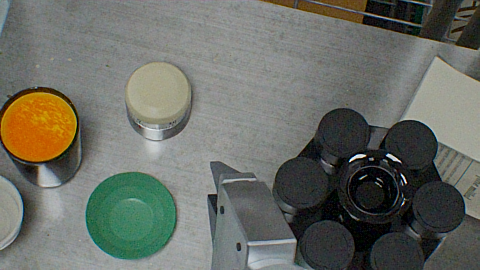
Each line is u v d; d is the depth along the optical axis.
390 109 1.131
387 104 1.133
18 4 1.146
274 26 1.153
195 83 1.129
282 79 1.135
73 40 1.136
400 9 2.050
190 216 1.086
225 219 0.829
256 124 1.119
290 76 1.137
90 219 1.061
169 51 1.138
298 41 1.149
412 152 0.856
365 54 1.149
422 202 0.844
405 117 1.008
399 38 1.156
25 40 1.134
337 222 0.837
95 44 1.136
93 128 1.108
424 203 0.844
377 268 0.828
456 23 1.622
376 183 0.848
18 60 1.127
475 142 1.003
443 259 1.086
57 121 1.019
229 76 1.133
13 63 1.125
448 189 0.849
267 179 1.102
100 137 1.106
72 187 1.089
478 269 1.085
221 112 1.121
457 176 1.039
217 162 0.923
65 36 1.137
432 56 1.152
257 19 1.155
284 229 0.792
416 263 0.829
